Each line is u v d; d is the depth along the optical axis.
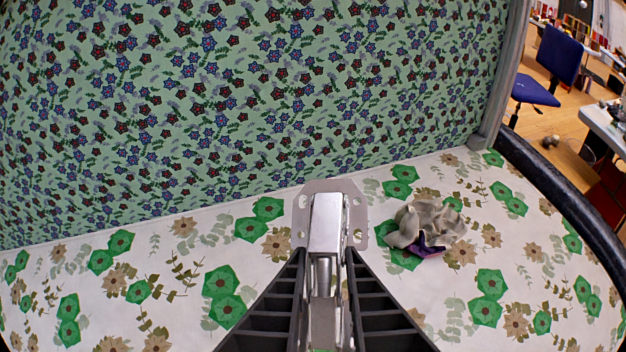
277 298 0.140
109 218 0.545
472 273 0.488
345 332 0.173
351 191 0.206
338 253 0.165
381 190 0.656
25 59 0.298
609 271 0.600
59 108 0.378
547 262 0.485
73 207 0.494
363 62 0.535
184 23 0.391
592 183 1.022
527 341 0.369
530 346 0.361
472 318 0.421
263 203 0.627
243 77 0.478
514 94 1.526
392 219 0.593
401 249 0.537
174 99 0.458
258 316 0.128
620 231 1.319
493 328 0.401
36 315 0.365
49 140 0.399
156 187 0.545
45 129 0.384
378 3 0.469
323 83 0.536
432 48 0.561
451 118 0.706
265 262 0.518
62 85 0.360
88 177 0.474
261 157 0.590
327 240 0.172
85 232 0.540
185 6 0.375
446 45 0.567
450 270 0.497
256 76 0.485
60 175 0.445
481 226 0.570
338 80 0.542
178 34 0.397
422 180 0.679
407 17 0.502
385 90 0.590
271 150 0.588
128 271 0.485
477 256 0.515
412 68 0.577
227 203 0.626
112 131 0.445
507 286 0.459
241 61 0.460
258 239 0.557
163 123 0.475
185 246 0.538
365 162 0.696
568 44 1.353
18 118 0.344
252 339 0.116
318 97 0.550
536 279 0.460
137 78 0.412
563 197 0.833
